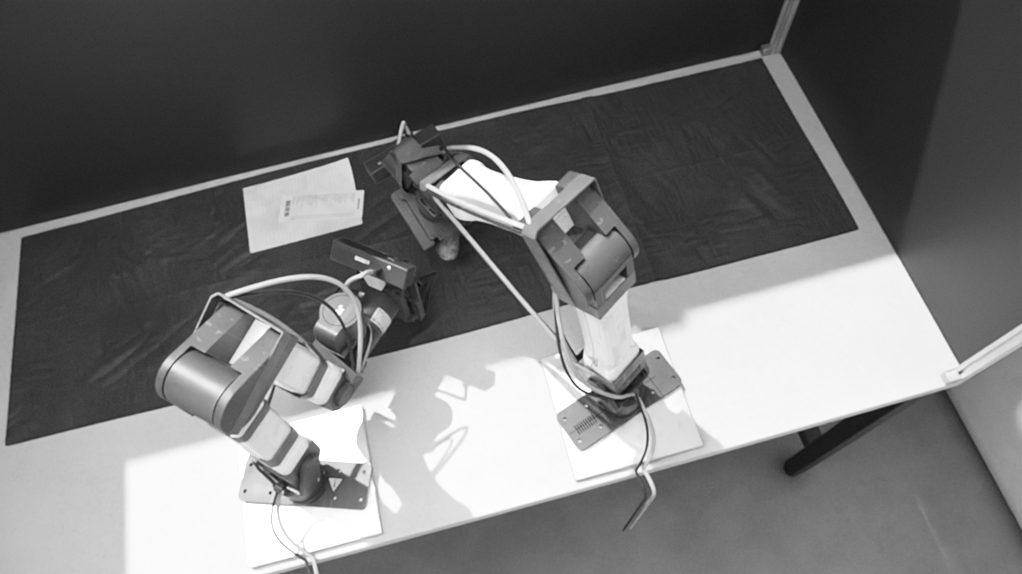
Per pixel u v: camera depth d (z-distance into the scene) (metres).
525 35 1.223
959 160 0.989
